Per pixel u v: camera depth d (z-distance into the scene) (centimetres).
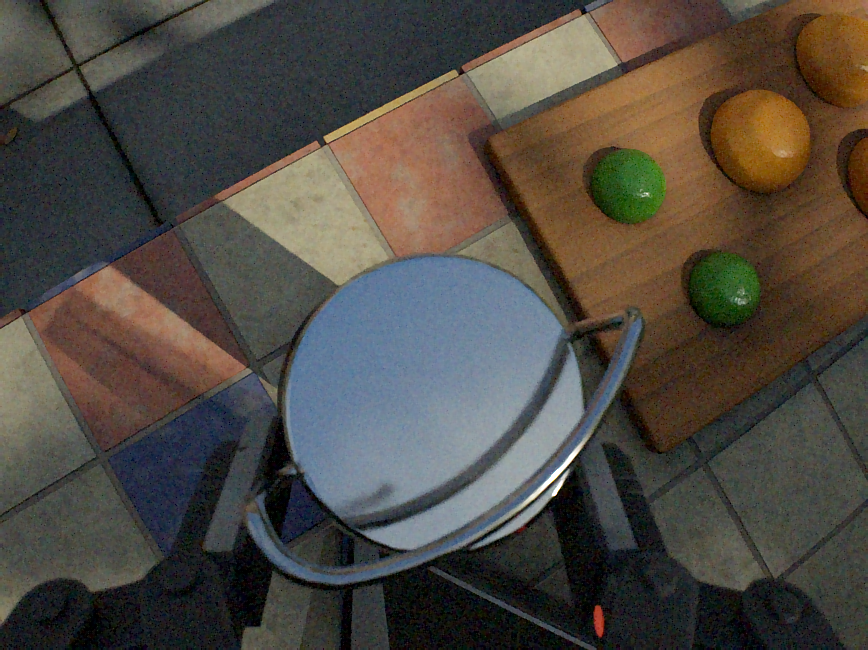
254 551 10.5
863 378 42.3
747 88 41.8
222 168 127.8
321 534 36.2
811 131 42.1
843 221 41.6
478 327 11.3
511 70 41.5
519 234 40.1
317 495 10.6
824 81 41.3
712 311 38.1
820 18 41.8
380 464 10.8
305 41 133.5
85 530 34.4
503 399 11.2
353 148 39.3
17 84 123.9
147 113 127.0
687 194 40.1
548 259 39.3
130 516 34.9
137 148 125.9
